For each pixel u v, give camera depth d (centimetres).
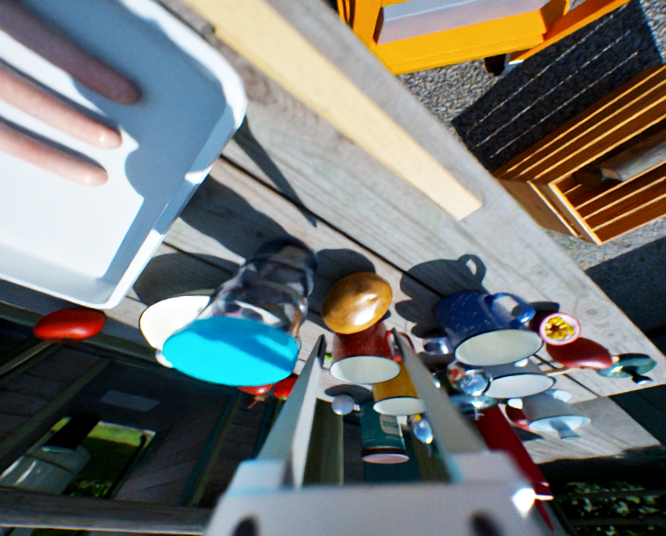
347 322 23.8
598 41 62.1
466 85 68.7
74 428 253.2
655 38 61.5
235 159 19.6
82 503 32.0
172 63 15.6
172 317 30.7
